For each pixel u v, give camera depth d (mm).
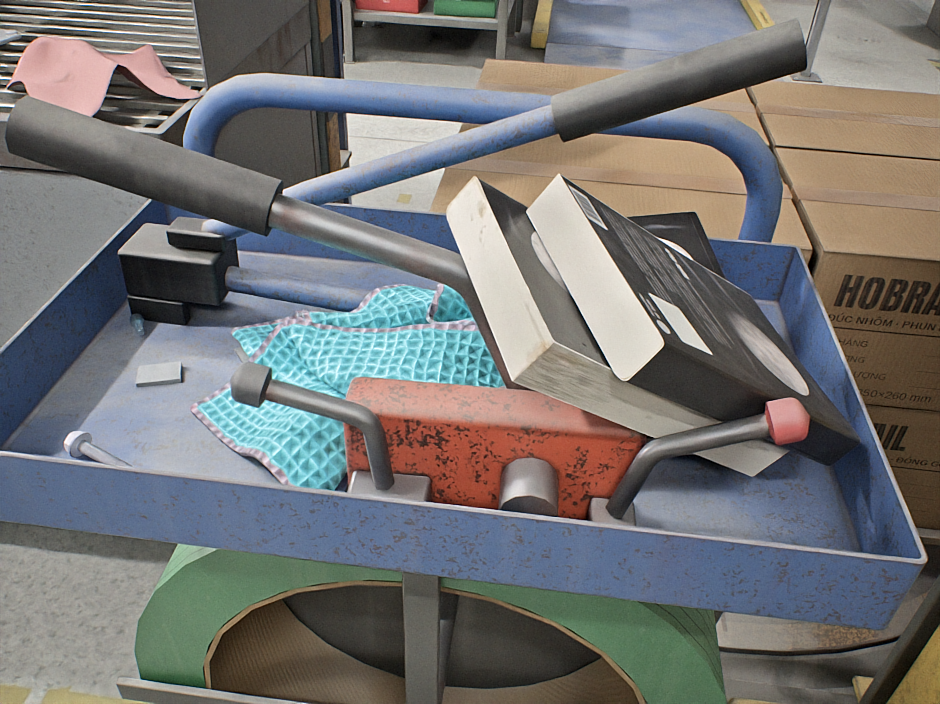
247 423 526
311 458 470
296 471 464
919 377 1177
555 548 417
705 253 595
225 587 631
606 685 847
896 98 1571
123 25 1241
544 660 914
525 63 1657
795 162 1301
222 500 426
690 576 417
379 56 3823
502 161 1258
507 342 356
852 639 1332
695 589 423
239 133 1133
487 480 446
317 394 402
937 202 1198
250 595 633
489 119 621
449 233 673
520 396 435
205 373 574
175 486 424
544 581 434
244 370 393
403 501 410
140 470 421
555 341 334
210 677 719
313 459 470
